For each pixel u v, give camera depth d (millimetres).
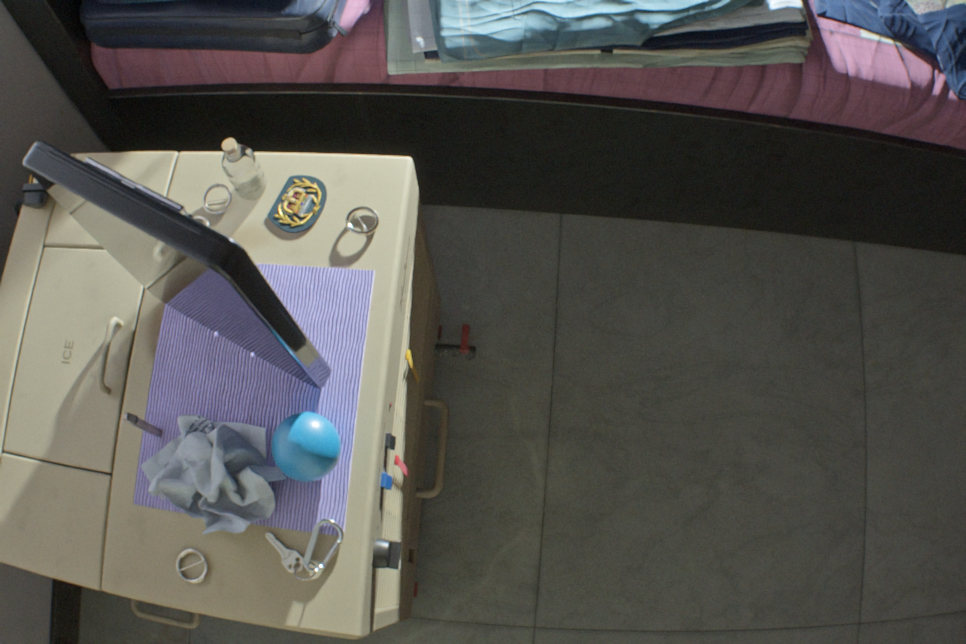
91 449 821
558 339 1438
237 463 793
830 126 1132
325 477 807
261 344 738
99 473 813
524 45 977
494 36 978
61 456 818
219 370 845
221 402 834
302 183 915
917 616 1246
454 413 1399
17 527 789
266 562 781
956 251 1442
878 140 1125
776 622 1263
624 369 1418
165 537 789
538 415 1395
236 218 907
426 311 1207
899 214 1334
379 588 885
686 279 1471
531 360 1427
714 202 1388
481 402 1404
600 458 1368
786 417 1382
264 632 1276
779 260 1480
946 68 1022
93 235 690
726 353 1424
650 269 1478
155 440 821
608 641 1265
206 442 773
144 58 1112
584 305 1458
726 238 1496
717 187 1335
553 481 1357
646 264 1482
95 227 638
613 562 1310
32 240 907
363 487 807
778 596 1278
